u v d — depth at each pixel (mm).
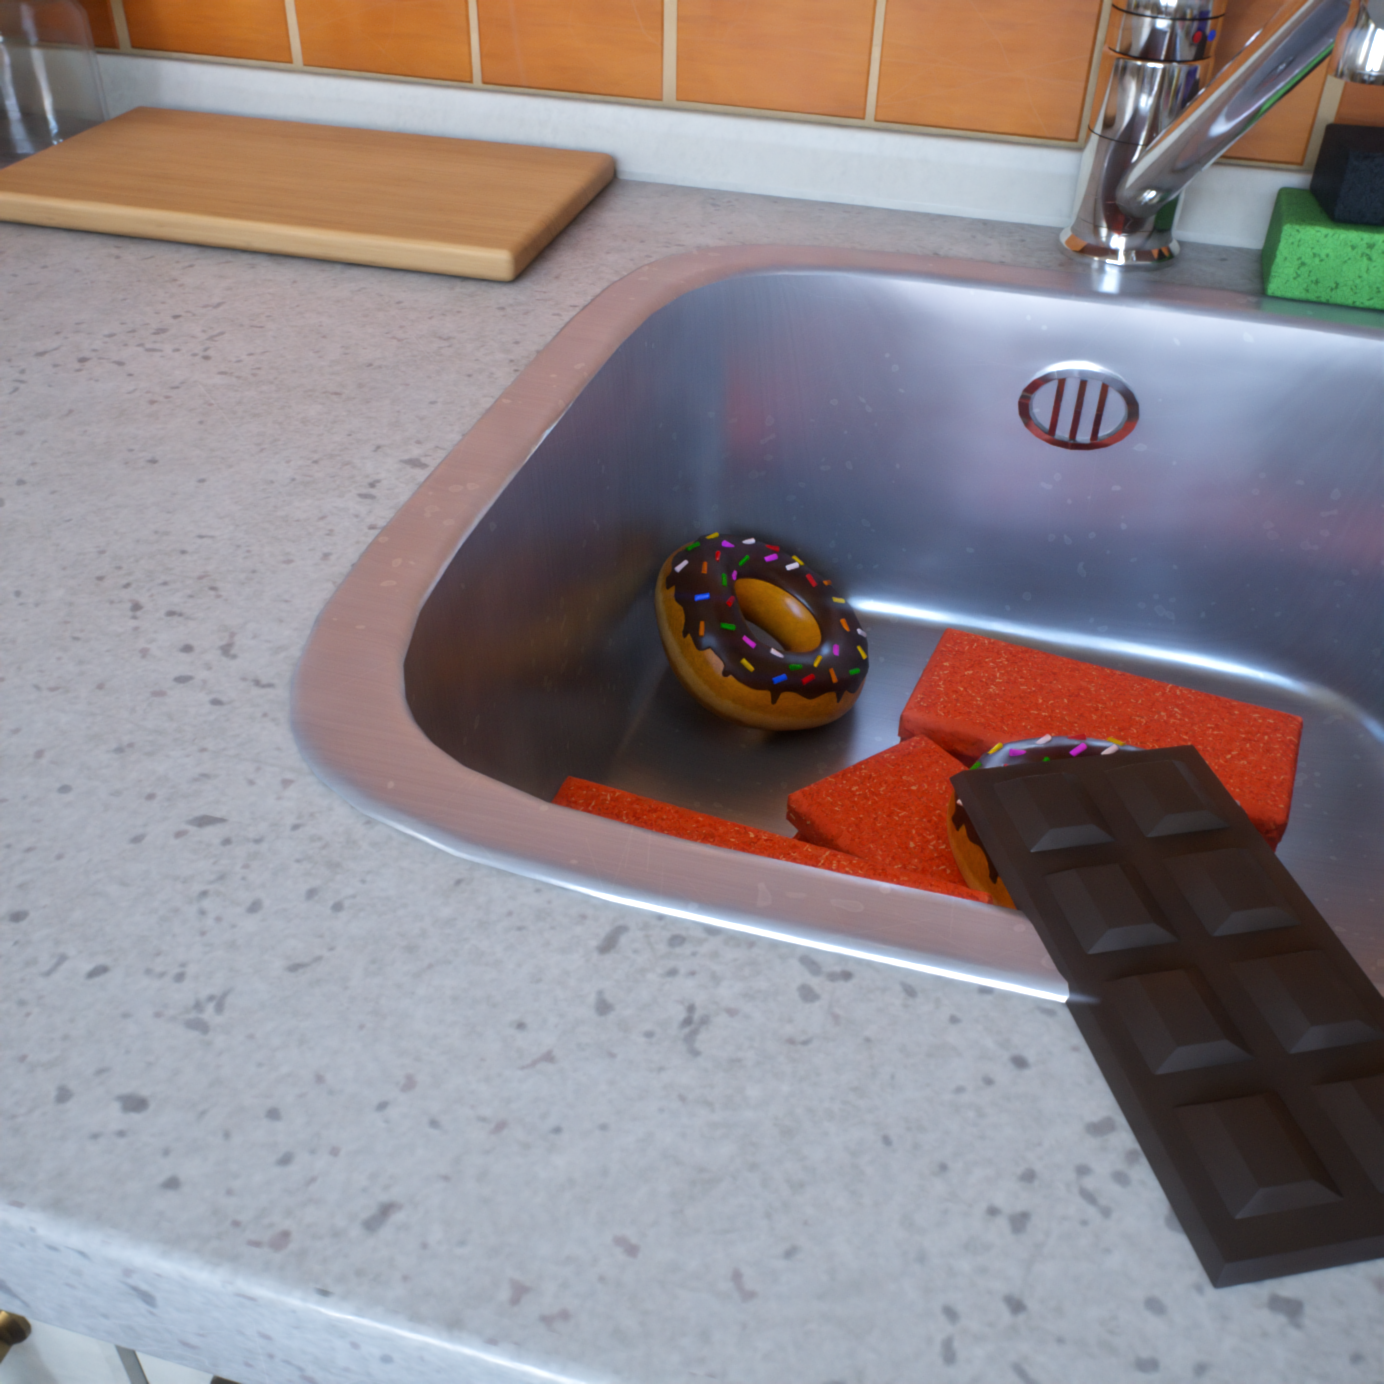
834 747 615
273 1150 251
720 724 624
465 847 311
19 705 351
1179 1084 262
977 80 644
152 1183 245
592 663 562
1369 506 589
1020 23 625
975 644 600
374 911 298
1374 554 597
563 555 509
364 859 310
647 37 672
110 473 446
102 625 379
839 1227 241
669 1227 240
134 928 292
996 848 313
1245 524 615
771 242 626
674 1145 253
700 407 616
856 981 285
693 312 589
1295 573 619
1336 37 377
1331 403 576
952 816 473
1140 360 590
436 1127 255
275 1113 257
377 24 703
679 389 599
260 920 295
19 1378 336
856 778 531
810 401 633
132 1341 255
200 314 548
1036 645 667
